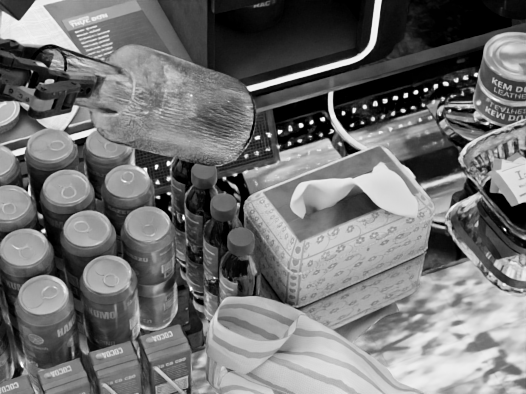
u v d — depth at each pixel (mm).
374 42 2490
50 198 1498
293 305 1538
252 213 1533
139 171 1569
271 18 2524
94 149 1590
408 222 1534
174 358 1374
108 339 1466
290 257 1484
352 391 1404
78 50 2477
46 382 1338
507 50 1803
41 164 1544
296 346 1491
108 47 2490
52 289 1413
